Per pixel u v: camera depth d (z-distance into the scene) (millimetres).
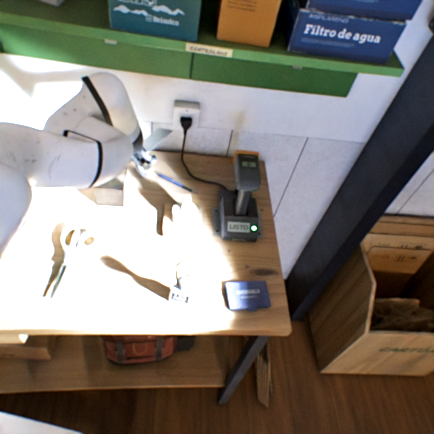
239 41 725
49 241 986
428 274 1811
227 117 1178
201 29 736
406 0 691
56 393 1555
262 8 682
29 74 1043
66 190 1039
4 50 983
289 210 1555
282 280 1029
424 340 1471
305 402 1687
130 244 1019
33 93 1087
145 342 1213
